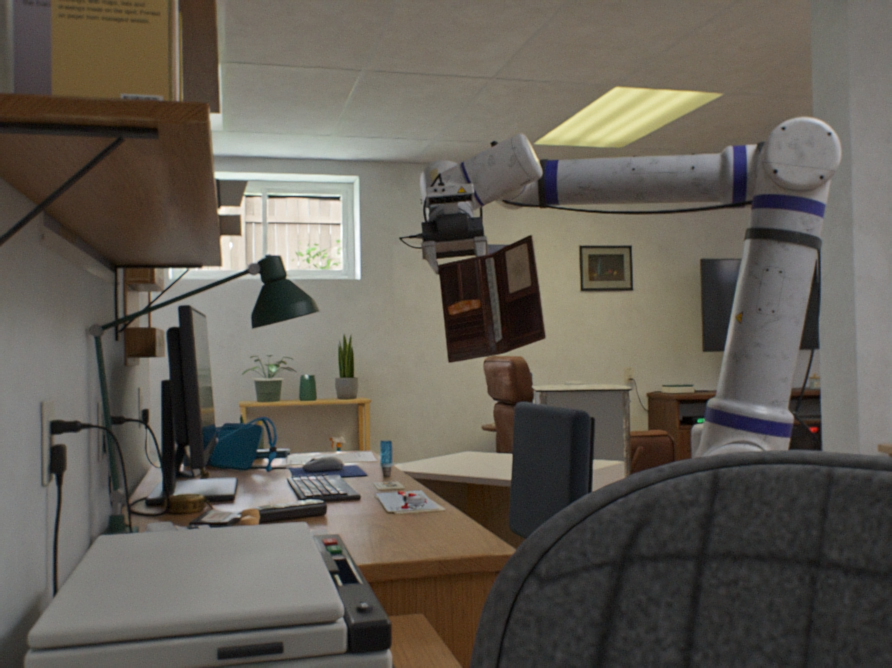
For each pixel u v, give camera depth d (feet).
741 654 1.854
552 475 7.032
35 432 3.799
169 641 2.646
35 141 2.701
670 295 20.846
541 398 13.062
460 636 4.596
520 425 7.749
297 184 19.548
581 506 2.080
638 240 20.680
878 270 9.147
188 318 5.970
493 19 10.995
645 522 2.017
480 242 5.444
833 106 9.352
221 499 6.366
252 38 11.507
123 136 2.579
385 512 5.838
